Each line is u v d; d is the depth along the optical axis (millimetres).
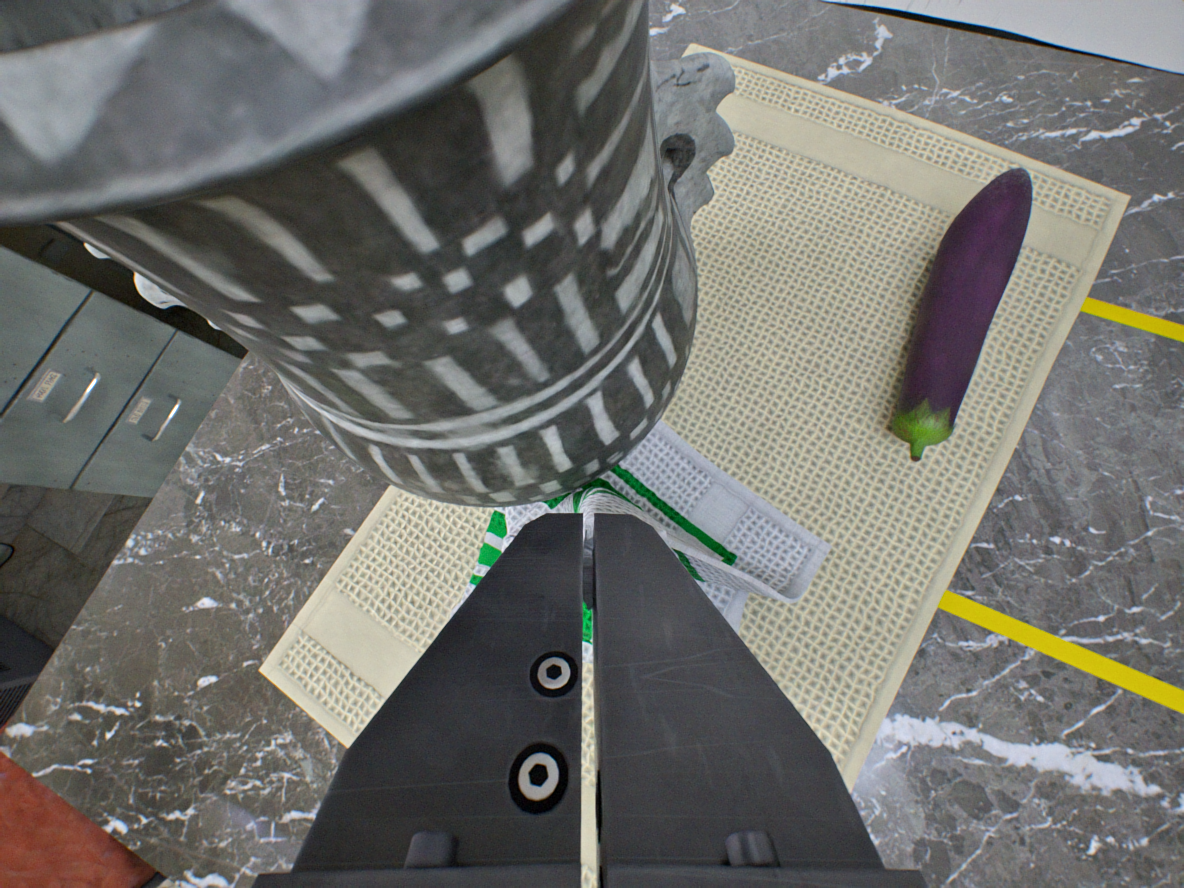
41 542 1329
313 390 149
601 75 88
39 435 831
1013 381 305
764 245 347
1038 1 355
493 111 72
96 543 1312
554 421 172
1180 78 352
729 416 317
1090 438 294
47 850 671
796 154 365
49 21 115
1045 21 362
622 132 108
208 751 298
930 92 371
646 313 172
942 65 376
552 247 110
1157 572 272
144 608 326
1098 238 324
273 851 280
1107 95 355
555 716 64
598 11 74
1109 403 299
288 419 352
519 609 82
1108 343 308
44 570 1307
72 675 319
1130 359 304
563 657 73
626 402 188
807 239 345
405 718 63
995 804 252
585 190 106
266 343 118
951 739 262
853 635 277
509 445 174
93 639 324
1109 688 261
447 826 52
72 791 300
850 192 352
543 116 81
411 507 323
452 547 313
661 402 214
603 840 52
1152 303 312
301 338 111
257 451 348
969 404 304
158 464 1048
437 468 183
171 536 338
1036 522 285
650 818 53
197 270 86
